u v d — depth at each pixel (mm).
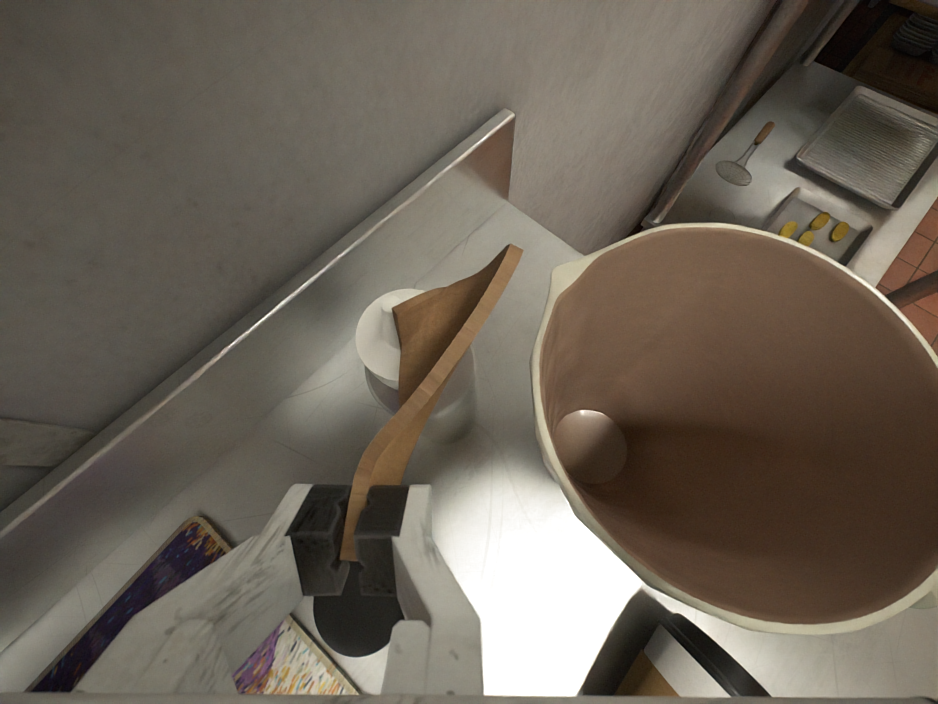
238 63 162
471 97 280
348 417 323
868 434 140
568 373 229
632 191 882
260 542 73
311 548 76
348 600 175
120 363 212
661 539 162
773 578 124
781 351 169
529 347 338
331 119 210
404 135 256
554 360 179
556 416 275
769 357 174
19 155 132
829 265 139
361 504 85
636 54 433
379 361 156
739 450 192
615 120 518
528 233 383
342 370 339
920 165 1195
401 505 82
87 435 224
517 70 298
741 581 125
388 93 226
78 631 276
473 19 236
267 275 249
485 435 313
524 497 294
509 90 307
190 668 52
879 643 251
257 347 261
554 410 248
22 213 143
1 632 259
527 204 485
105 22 127
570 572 275
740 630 258
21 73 121
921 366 127
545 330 136
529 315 350
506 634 263
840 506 137
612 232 1032
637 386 254
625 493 247
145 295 198
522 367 332
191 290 215
